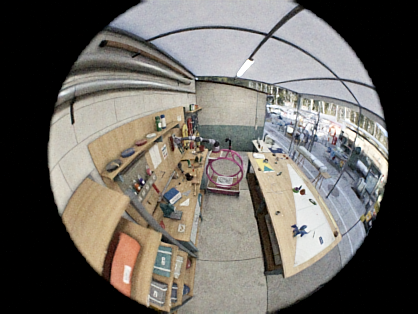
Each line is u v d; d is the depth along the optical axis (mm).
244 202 2258
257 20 327
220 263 1073
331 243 400
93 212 155
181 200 1345
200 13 282
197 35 682
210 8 219
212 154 2209
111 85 382
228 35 690
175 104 1885
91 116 324
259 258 1081
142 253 297
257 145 3109
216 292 538
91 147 355
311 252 484
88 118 298
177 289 326
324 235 588
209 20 405
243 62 1599
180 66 1759
